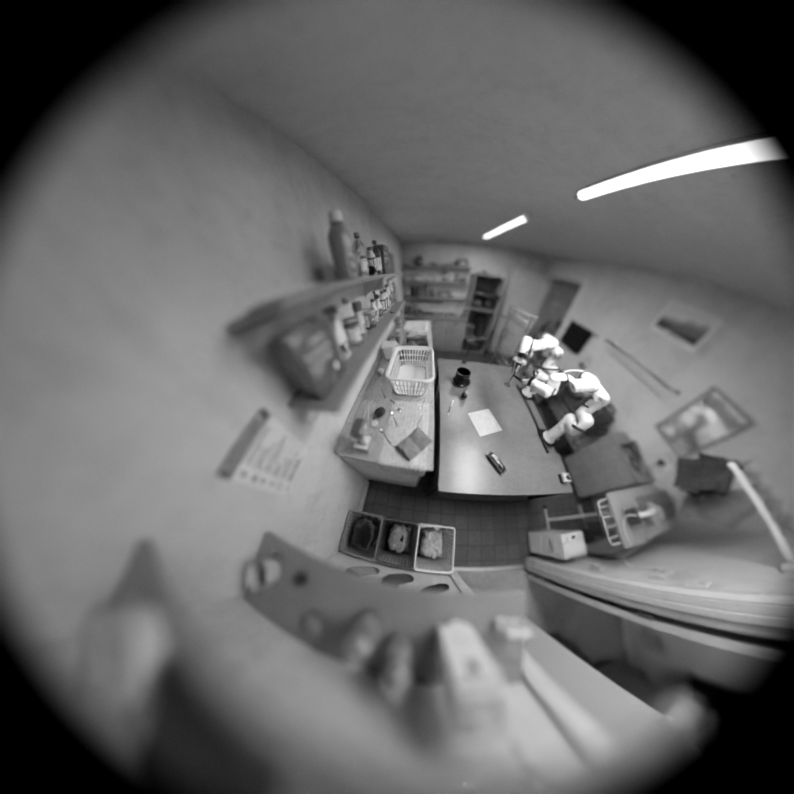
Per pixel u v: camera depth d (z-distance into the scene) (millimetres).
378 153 226
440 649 118
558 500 1080
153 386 102
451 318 2610
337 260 397
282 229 263
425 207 741
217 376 228
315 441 652
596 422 939
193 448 176
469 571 865
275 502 399
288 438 482
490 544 989
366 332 785
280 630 138
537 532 868
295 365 354
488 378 1499
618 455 653
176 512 118
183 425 159
